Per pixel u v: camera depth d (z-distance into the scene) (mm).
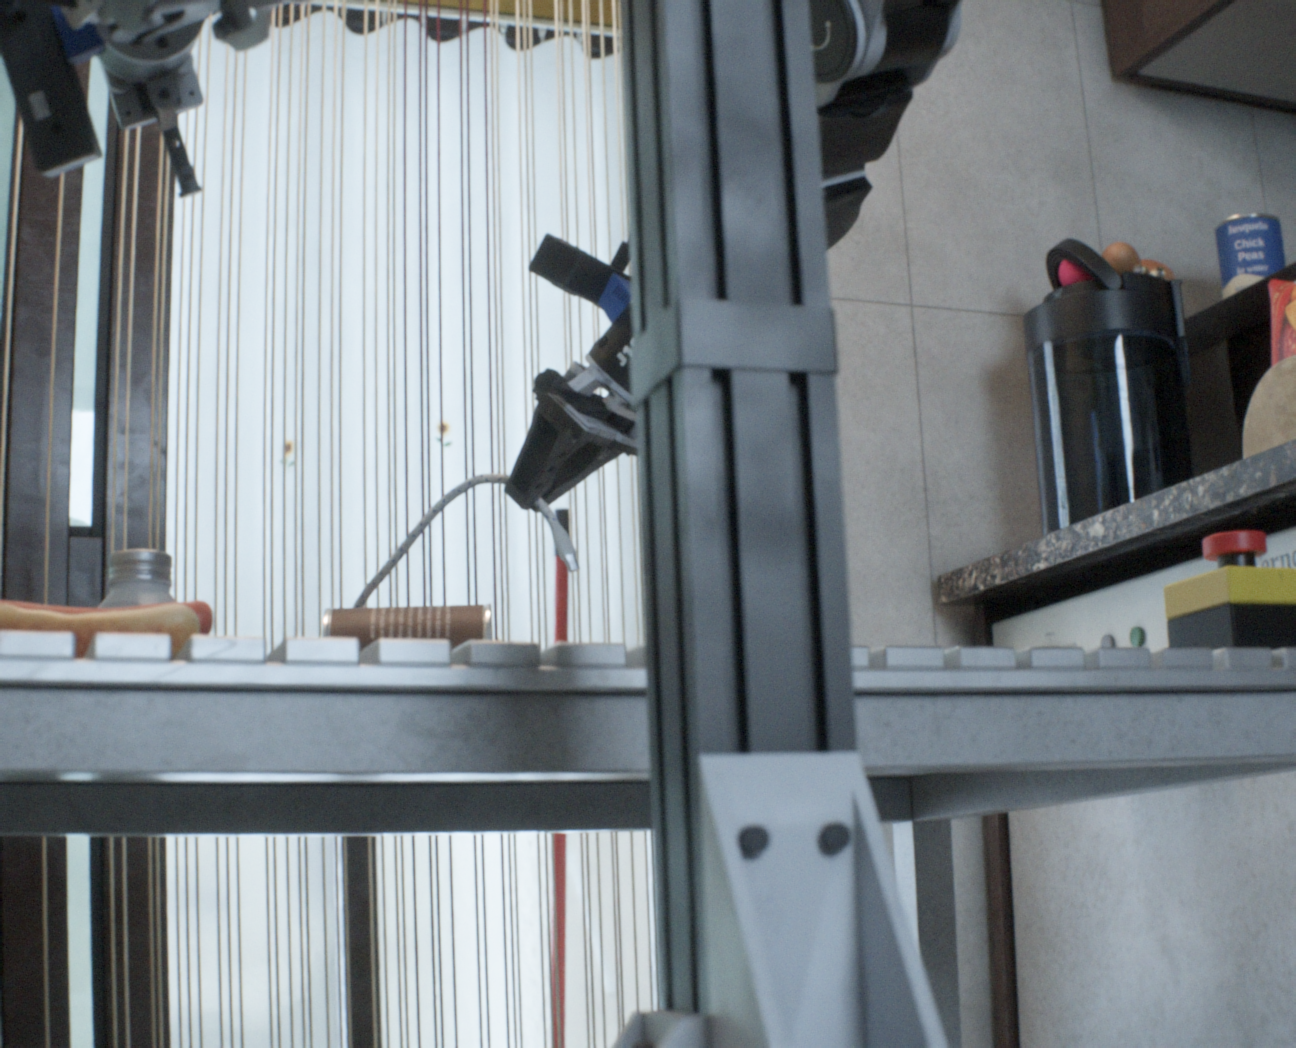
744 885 620
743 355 687
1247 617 1079
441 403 1728
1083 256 1811
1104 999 1656
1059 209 2057
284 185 3087
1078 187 2072
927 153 2011
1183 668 1014
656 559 707
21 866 1649
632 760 904
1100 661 995
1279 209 2172
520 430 3149
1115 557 1661
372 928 1628
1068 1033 1710
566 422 1137
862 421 1917
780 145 721
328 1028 1598
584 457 1201
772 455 684
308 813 1440
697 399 680
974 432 1960
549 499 1199
